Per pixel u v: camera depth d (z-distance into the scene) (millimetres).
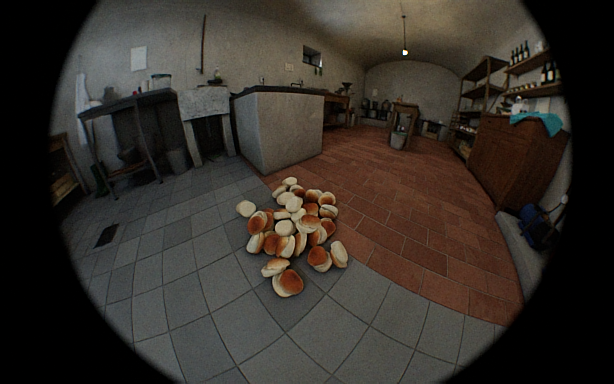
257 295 277
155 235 335
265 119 890
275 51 1734
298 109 1089
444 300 146
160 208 509
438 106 2821
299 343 139
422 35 1499
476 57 872
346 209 719
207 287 246
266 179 1005
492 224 299
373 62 3667
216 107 1056
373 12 1363
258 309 229
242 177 1008
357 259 425
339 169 1193
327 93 2181
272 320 202
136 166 560
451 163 1310
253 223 459
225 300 227
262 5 1089
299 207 634
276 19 1417
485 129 723
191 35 793
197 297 195
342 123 3064
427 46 1794
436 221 520
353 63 3492
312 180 1015
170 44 661
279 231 503
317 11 1446
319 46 2336
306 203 701
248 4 976
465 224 417
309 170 1168
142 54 451
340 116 3327
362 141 2148
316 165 1264
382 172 1134
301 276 366
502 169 393
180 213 536
